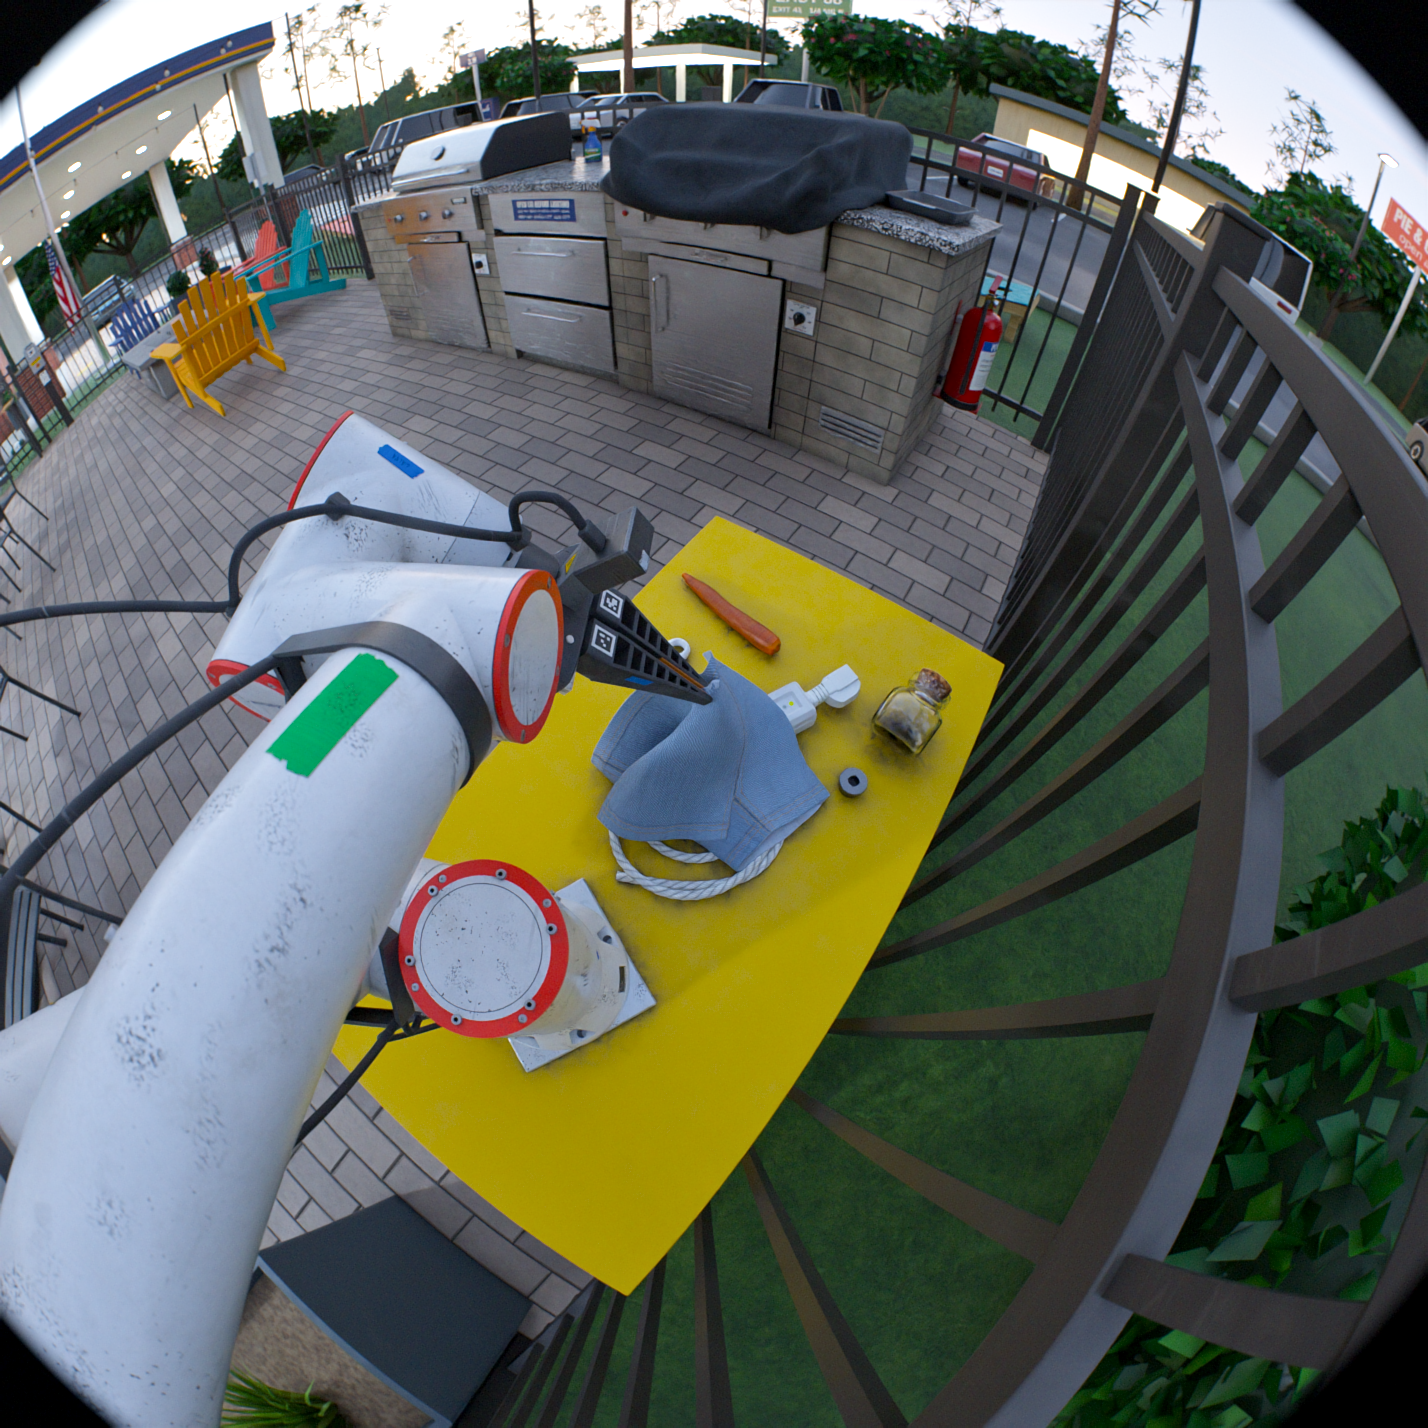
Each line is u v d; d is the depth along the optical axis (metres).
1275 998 0.102
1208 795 0.186
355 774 0.157
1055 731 0.503
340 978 0.132
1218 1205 0.392
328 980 0.127
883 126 1.075
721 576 0.774
